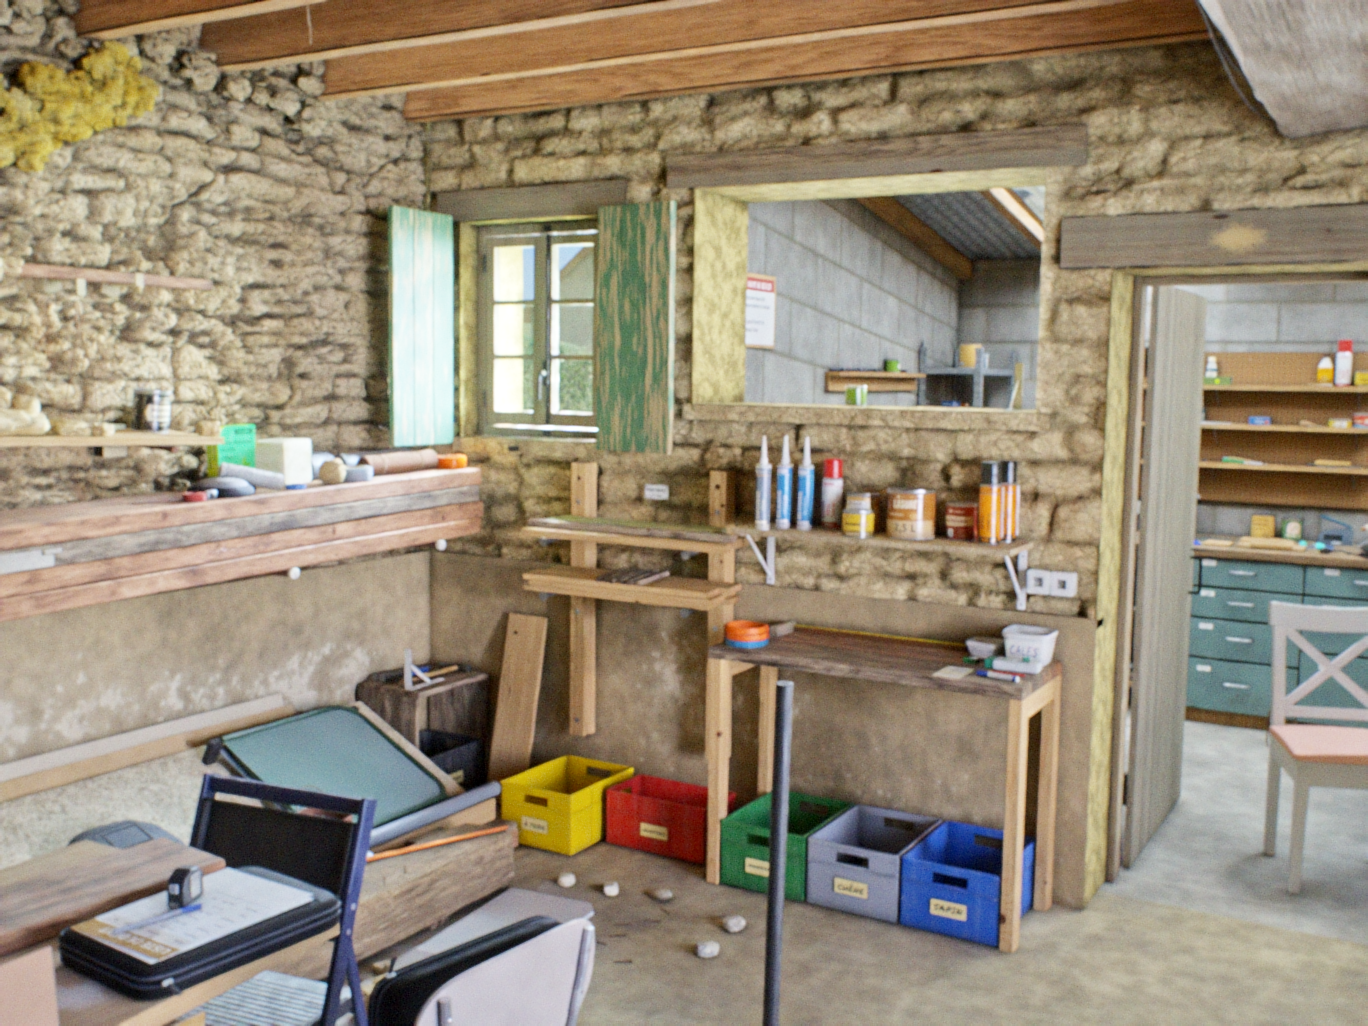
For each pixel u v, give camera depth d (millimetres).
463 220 5270
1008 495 4169
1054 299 4157
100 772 4157
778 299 5685
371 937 3787
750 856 4352
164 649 4401
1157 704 4821
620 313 4843
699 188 4729
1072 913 4222
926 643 4376
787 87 4553
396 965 3773
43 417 3701
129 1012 1909
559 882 4379
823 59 4334
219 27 4358
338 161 4994
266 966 2119
